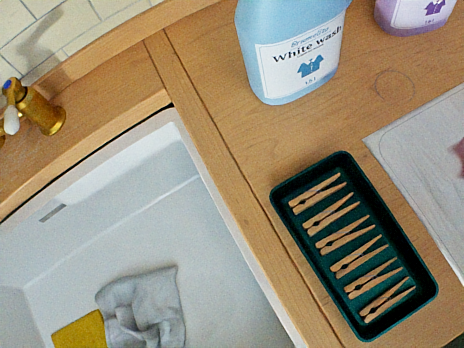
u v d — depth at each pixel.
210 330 0.677
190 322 0.680
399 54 0.504
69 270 0.697
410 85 0.493
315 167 0.436
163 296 0.661
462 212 0.458
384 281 0.441
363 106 0.486
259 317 0.683
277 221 0.456
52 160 0.474
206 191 0.728
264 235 0.453
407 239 0.416
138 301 0.656
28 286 0.688
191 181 0.732
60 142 0.480
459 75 0.498
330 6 0.340
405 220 0.456
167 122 0.527
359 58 0.501
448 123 0.481
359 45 0.506
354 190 0.462
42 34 0.383
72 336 0.661
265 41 0.347
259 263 0.447
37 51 0.402
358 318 0.433
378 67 0.499
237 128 0.480
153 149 0.567
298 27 0.343
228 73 0.497
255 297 0.690
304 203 0.459
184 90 0.492
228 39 0.509
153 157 0.588
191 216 0.719
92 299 0.686
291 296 0.439
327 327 0.432
